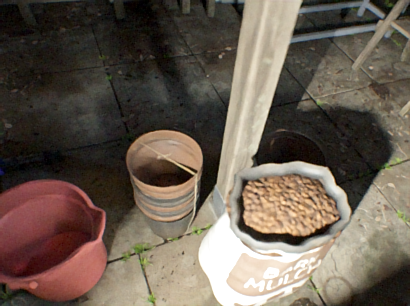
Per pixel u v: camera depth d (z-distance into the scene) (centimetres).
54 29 189.4
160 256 113.7
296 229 75.2
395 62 221.7
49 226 106.7
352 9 265.8
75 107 152.7
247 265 79.7
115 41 190.7
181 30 208.2
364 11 266.9
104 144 141.3
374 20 258.8
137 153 95.1
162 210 95.4
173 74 178.1
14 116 144.0
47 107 150.2
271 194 79.3
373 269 122.0
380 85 200.5
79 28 193.7
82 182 127.9
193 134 152.3
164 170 109.1
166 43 196.3
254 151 93.5
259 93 73.7
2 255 89.2
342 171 150.8
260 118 81.7
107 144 141.5
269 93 75.2
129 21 206.0
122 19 206.8
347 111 180.2
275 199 78.4
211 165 142.4
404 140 170.7
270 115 168.6
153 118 155.2
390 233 133.4
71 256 79.1
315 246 72.1
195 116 160.2
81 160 134.4
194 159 99.0
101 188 127.4
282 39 63.4
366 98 190.4
